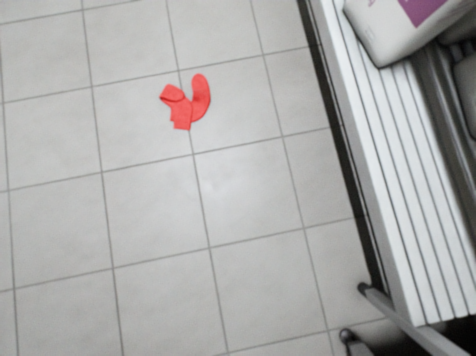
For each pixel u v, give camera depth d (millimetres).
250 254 495
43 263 492
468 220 352
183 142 530
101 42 566
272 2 582
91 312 478
